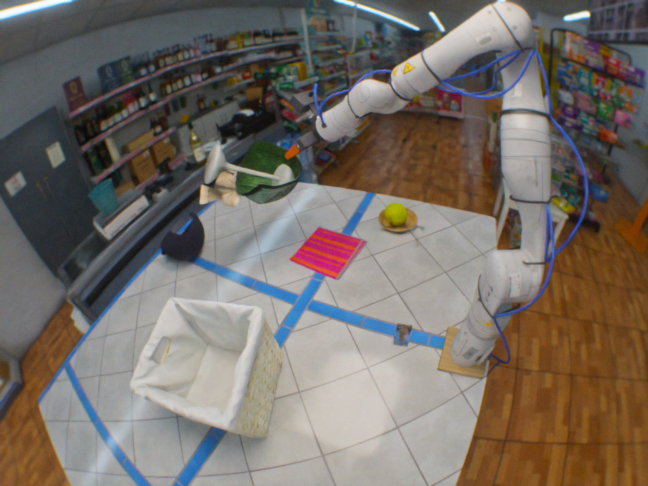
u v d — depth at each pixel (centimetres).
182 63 240.7
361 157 330.2
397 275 80.9
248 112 202.1
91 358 62.4
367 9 538.3
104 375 57.9
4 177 97.1
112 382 56.4
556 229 149.2
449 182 266.9
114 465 35.5
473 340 46.5
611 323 107.0
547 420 83.0
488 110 245.4
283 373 61.1
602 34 92.4
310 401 54.8
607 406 69.4
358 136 389.9
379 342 64.9
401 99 48.7
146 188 148.3
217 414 37.2
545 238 32.0
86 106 154.2
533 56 26.5
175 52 235.0
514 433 85.7
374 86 45.6
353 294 77.8
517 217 178.7
